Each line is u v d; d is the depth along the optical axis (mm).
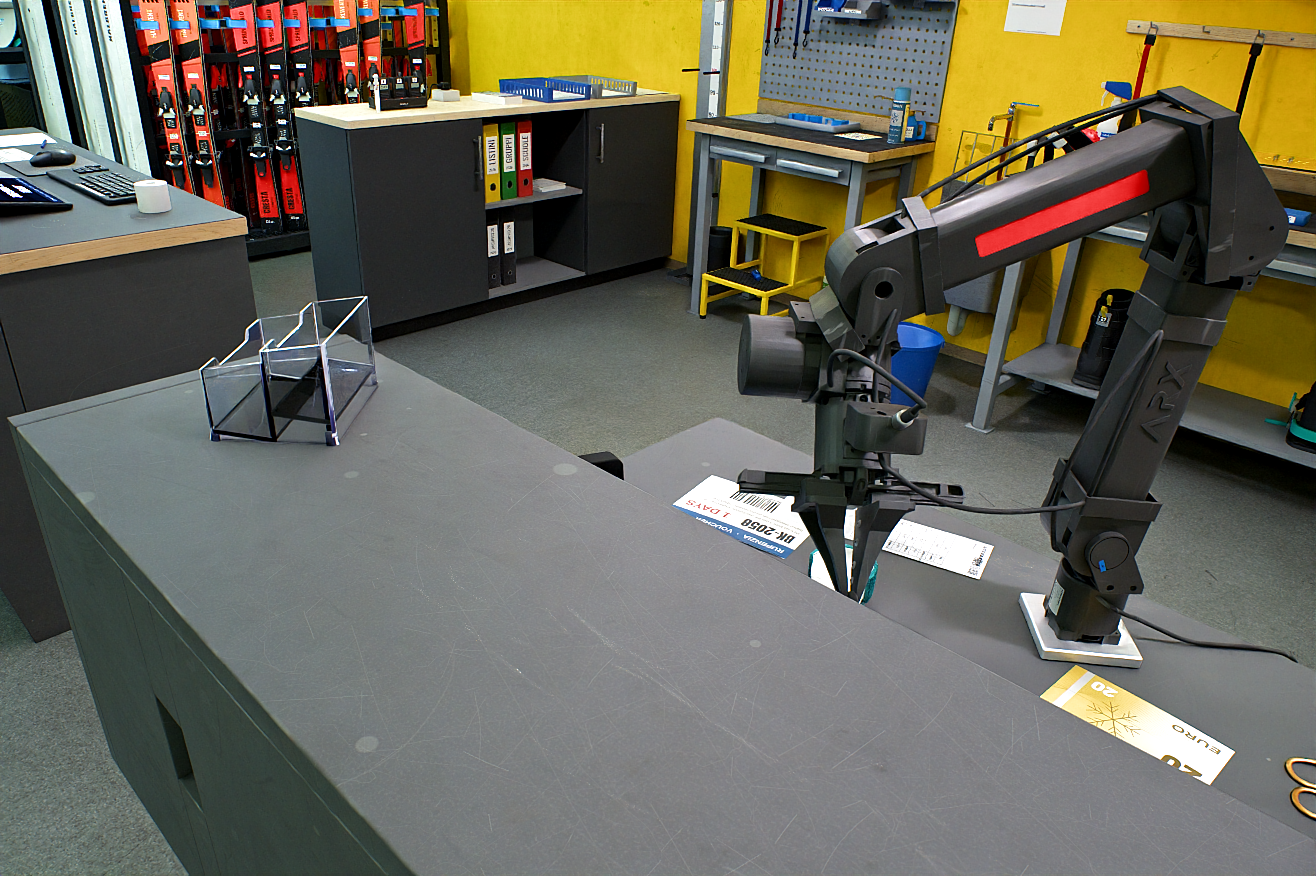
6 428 1861
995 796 358
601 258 4469
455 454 591
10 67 6504
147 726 590
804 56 3947
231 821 499
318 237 3722
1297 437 2814
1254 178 611
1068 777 368
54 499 576
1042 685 776
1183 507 2834
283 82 4576
